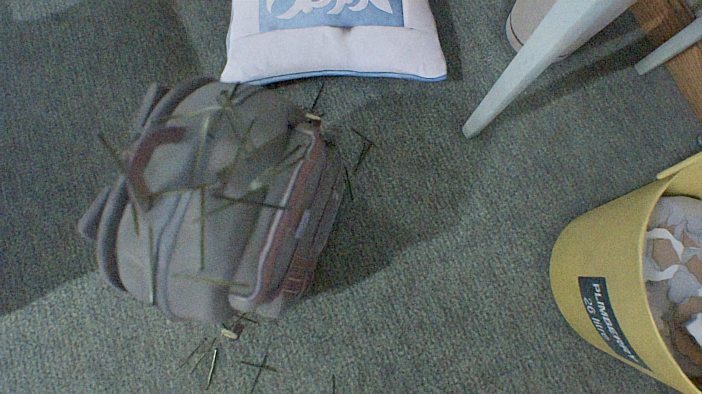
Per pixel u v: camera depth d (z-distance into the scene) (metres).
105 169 0.759
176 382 0.667
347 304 0.699
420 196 0.747
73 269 0.713
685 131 0.780
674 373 0.438
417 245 0.725
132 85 0.802
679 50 0.715
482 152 0.769
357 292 0.704
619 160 0.765
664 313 0.546
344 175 0.757
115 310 0.696
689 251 0.569
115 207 0.334
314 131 0.386
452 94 0.799
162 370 0.672
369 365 0.674
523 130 0.780
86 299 0.700
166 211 0.321
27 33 0.831
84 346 0.681
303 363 0.675
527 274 0.712
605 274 0.519
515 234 0.730
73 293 0.703
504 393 0.664
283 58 0.713
